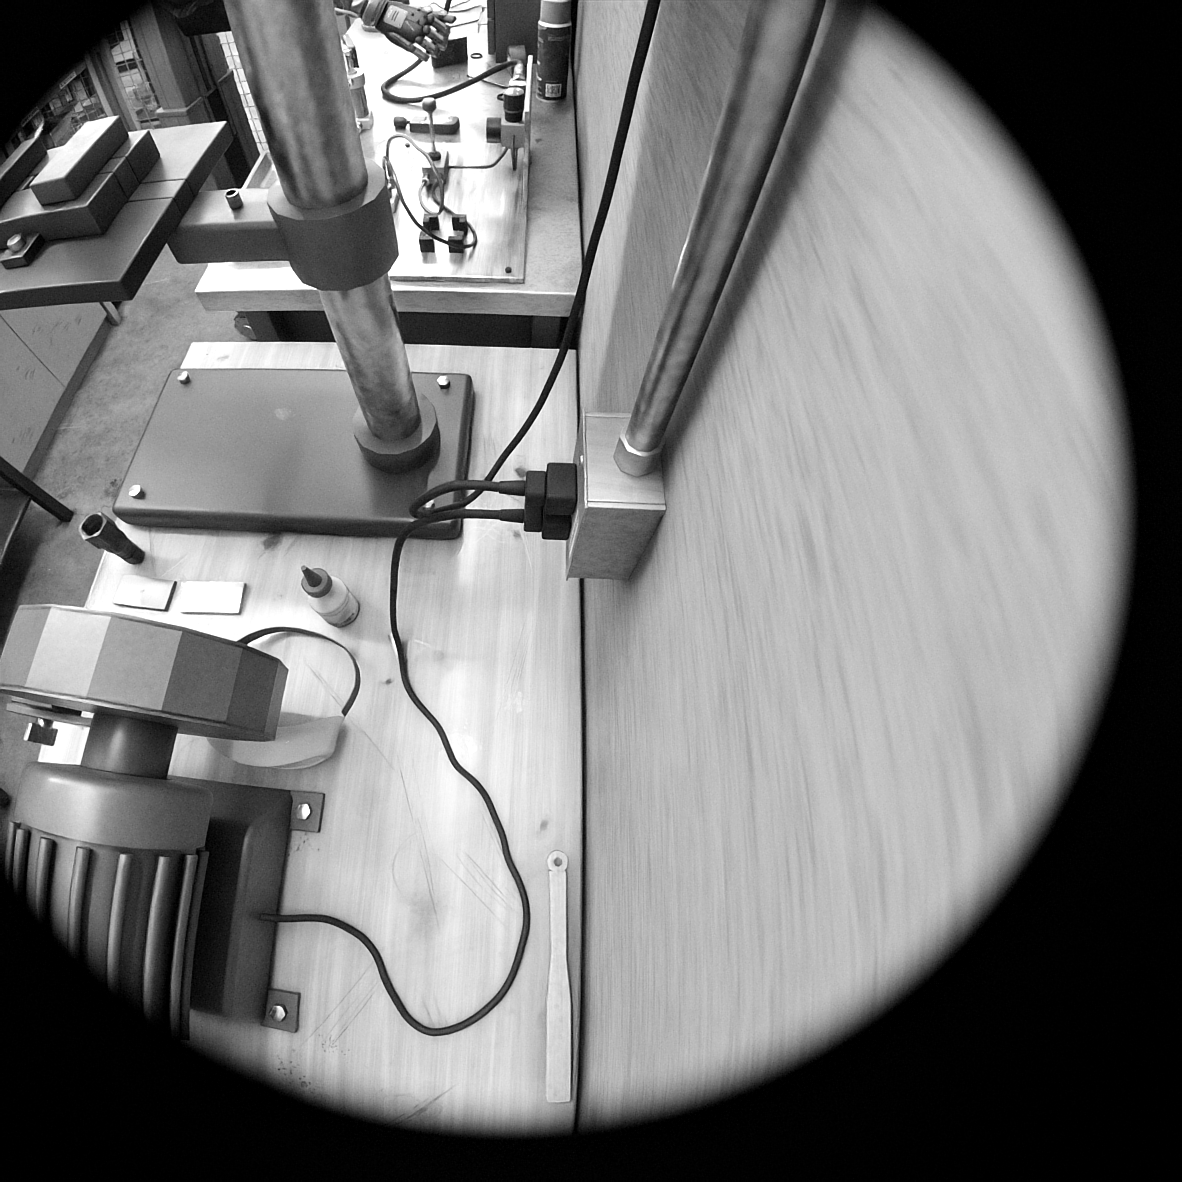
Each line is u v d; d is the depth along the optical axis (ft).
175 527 2.379
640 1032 0.916
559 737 1.980
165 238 1.344
